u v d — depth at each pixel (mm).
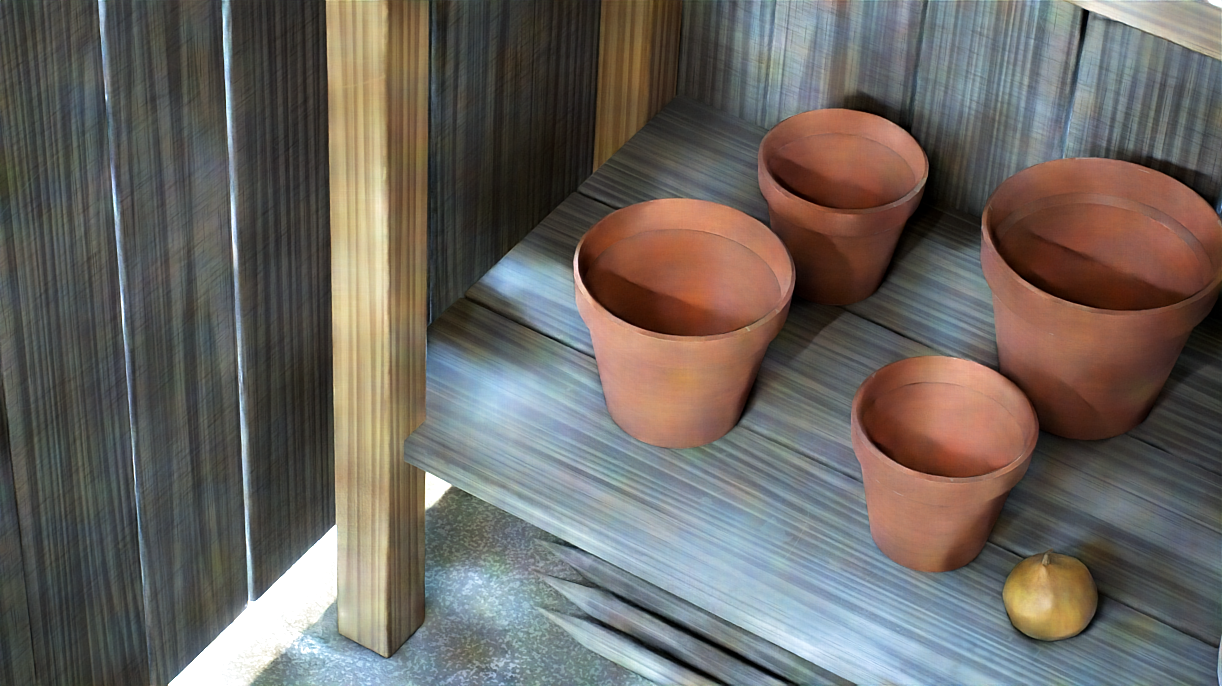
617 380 2260
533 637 2444
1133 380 2266
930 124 2490
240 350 2270
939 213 2515
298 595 2469
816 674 2400
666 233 2317
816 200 2460
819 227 2348
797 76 2542
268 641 2430
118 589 2247
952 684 2131
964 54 2431
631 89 2584
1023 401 2184
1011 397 2196
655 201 2302
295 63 2173
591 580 2485
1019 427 2194
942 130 2486
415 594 2415
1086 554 2230
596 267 2285
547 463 2279
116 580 2240
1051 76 2395
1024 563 2158
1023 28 2385
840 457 2296
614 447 2295
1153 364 2260
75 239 2022
